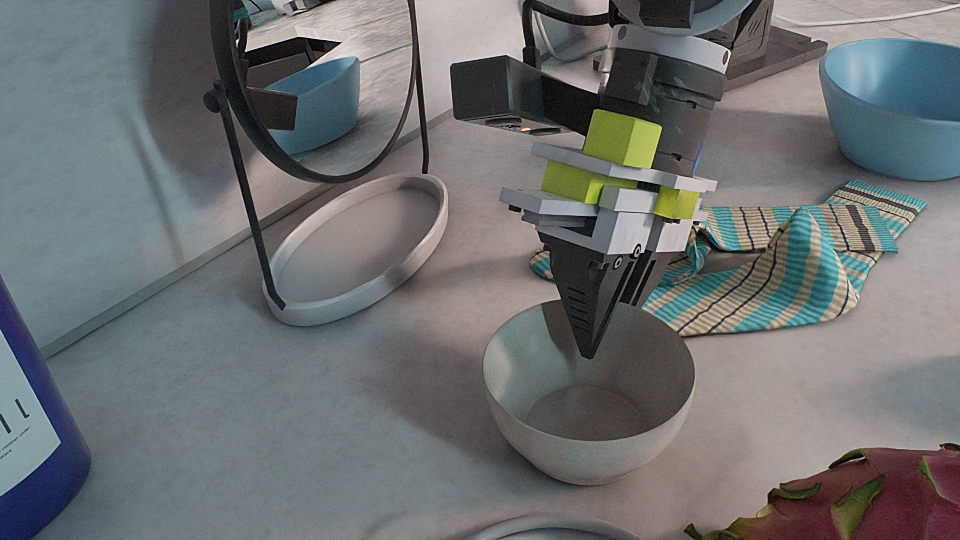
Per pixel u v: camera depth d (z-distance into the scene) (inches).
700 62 14.04
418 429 15.87
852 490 10.73
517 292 19.44
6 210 16.56
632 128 12.67
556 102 15.43
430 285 19.85
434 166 25.06
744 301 18.43
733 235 20.76
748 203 22.34
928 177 22.61
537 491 14.47
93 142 17.65
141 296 19.87
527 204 12.30
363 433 15.85
